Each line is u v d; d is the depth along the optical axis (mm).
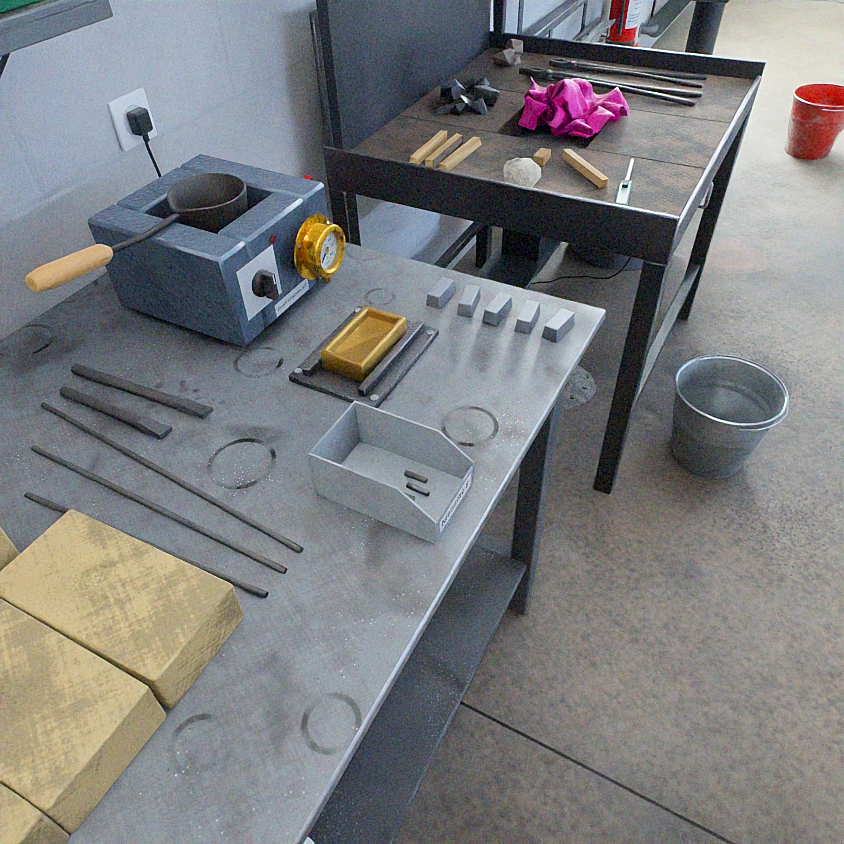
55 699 638
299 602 772
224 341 1115
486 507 859
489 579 1527
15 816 571
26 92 1104
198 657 701
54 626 693
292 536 836
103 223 1052
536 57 2208
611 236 1467
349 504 858
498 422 965
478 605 1482
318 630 747
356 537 832
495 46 2284
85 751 604
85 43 1165
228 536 840
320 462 828
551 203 1485
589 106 1844
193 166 1183
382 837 1180
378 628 747
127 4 1210
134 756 658
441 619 1461
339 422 871
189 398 1020
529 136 1994
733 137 1834
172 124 1367
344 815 1205
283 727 676
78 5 886
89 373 1045
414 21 1848
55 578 730
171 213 1132
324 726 675
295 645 736
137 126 1262
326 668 717
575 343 1085
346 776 1249
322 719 680
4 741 613
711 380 2034
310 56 1665
